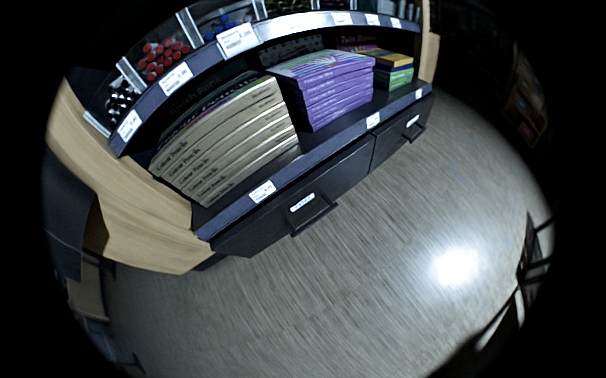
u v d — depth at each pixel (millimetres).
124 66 105
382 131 308
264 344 349
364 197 567
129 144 152
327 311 391
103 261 831
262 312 425
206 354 307
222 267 544
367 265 442
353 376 210
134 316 379
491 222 307
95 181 92
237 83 201
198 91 263
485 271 227
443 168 524
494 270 196
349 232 516
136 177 153
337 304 398
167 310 442
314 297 427
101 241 131
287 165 266
